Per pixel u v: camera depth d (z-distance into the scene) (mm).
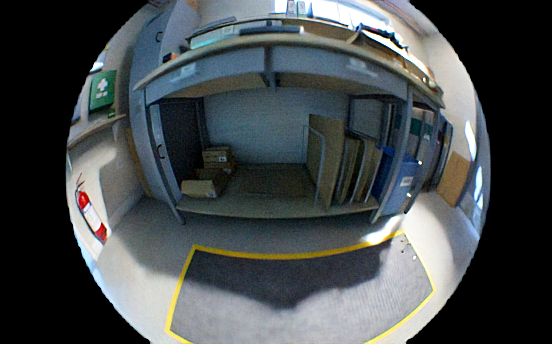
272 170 997
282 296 375
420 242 420
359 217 762
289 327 239
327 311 286
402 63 269
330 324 225
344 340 129
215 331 180
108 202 399
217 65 310
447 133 533
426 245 372
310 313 292
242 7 480
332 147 543
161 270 362
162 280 313
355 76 322
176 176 759
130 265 263
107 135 379
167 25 219
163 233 589
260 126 1051
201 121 950
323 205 663
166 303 208
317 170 786
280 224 765
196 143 1017
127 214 611
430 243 362
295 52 299
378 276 366
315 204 651
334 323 225
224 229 711
